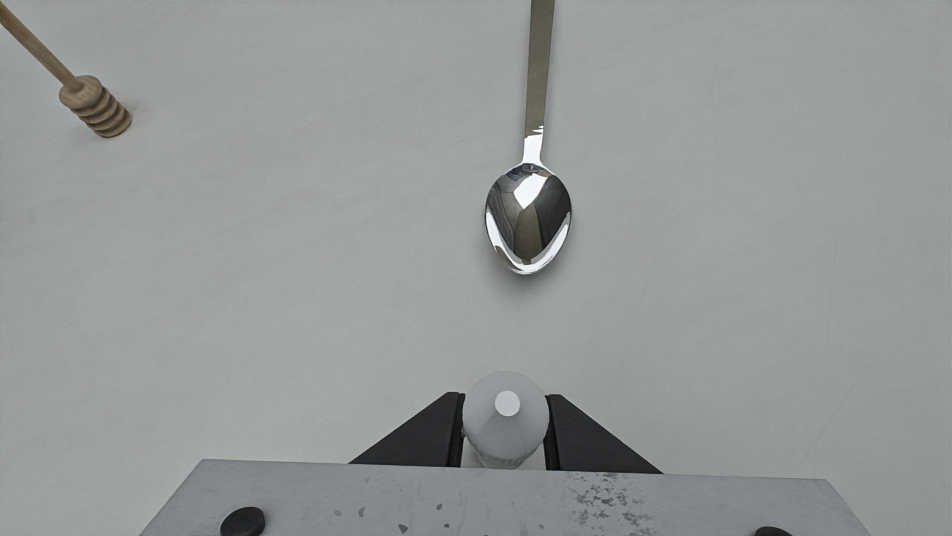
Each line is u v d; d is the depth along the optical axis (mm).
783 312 216
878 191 238
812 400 200
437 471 86
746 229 232
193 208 247
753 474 190
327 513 78
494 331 217
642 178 245
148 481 196
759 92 265
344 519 77
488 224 224
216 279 231
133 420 206
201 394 210
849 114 257
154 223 244
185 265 234
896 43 276
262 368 213
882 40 277
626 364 209
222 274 232
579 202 241
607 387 205
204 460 90
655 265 227
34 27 304
